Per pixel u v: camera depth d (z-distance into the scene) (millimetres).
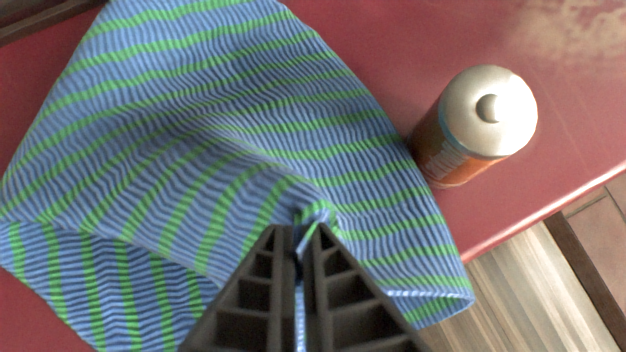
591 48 202
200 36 183
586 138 195
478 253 185
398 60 195
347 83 180
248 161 128
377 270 131
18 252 168
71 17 189
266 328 79
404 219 149
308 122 164
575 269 959
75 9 186
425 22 199
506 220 186
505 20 202
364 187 157
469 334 926
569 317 945
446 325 926
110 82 168
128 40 175
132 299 169
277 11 192
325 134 164
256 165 126
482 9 202
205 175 130
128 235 138
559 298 950
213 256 129
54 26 188
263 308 90
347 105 173
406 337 73
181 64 179
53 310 168
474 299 136
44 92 183
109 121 159
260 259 99
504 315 937
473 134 140
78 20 189
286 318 82
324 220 116
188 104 167
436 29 199
